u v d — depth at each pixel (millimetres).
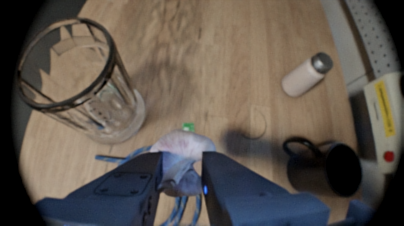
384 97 228
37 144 260
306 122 366
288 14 484
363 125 382
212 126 327
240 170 98
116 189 72
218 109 341
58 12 1391
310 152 279
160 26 387
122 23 374
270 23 454
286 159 329
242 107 351
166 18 399
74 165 263
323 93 403
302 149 342
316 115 377
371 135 356
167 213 264
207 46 390
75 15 1407
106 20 370
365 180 349
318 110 383
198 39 392
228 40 406
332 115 385
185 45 380
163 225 251
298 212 51
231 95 357
